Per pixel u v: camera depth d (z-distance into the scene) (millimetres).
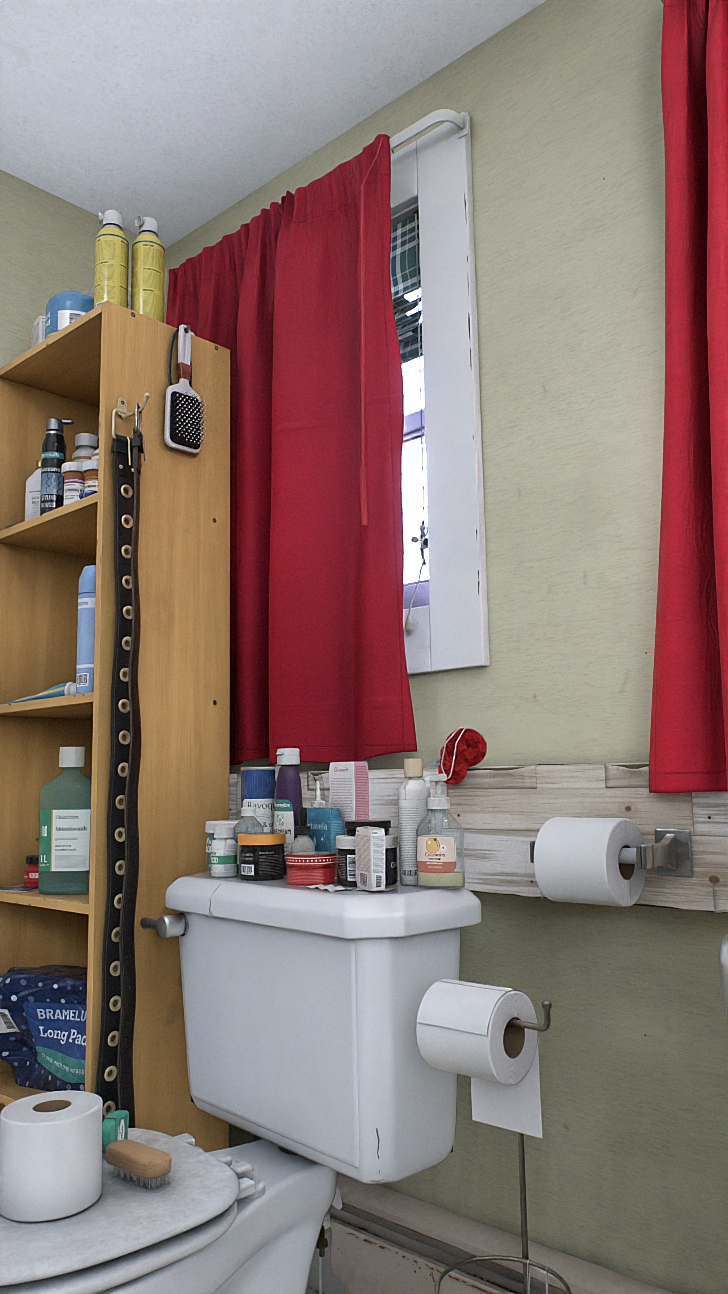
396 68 1756
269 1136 1335
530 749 1497
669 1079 1299
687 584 1224
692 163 1299
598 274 1490
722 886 1173
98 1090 1477
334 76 1773
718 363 1181
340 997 1220
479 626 1561
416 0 1603
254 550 1830
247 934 1373
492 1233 1438
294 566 1730
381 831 1264
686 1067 1284
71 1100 1125
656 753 1225
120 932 1486
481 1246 1417
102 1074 1483
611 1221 1337
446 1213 1505
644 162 1452
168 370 1744
